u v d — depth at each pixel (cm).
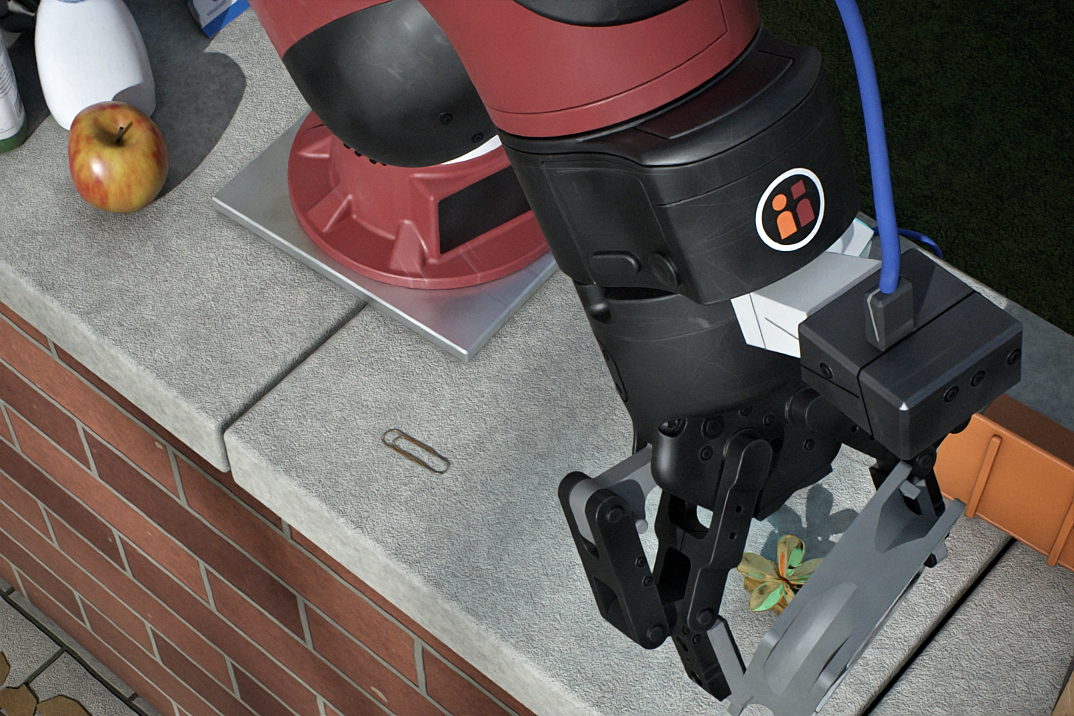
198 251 132.3
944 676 112.2
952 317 50.0
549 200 55.5
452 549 118.3
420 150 95.0
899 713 111.0
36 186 136.1
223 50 142.9
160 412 129.3
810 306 52.0
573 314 128.0
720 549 61.4
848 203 53.6
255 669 166.6
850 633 60.8
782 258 52.6
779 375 57.6
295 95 140.1
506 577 117.0
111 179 129.9
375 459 122.2
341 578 135.5
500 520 119.3
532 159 54.7
